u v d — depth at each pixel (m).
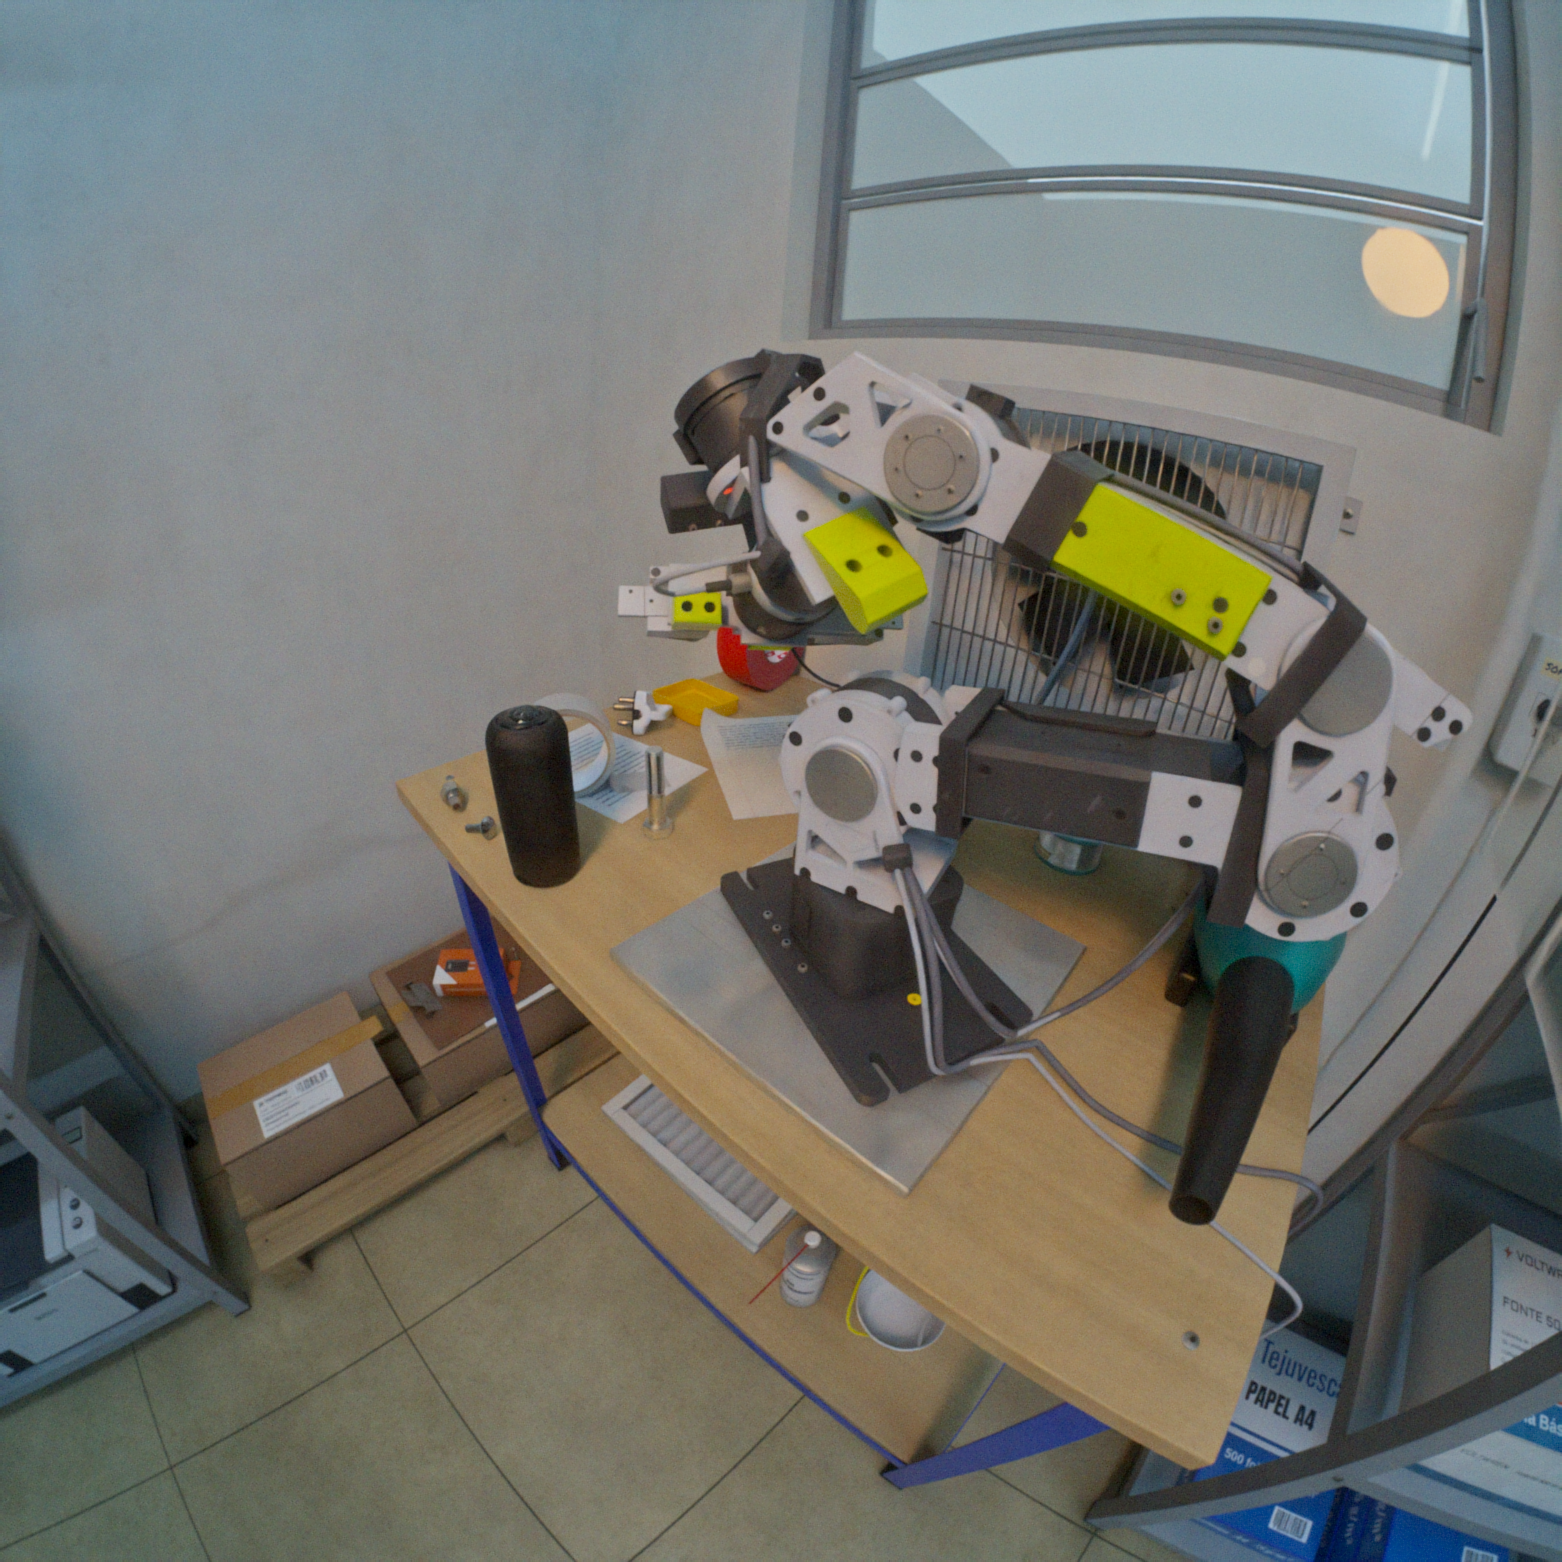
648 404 0.948
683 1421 0.618
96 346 0.432
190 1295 0.522
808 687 0.874
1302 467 0.367
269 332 0.599
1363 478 0.405
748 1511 0.516
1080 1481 0.532
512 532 1.023
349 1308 0.656
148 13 0.239
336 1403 0.528
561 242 0.845
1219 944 0.352
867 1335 0.594
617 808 0.582
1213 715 0.479
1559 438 0.273
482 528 0.977
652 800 0.531
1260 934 0.330
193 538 0.634
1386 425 0.375
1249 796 0.235
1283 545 0.397
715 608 0.392
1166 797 0.257
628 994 0.394
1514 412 0.293
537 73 0.653
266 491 0.691
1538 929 0.378
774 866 0.491
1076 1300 0.234
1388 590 0.421
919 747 0.303
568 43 0.652
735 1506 0.521
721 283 0.772
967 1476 0.557
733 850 0.540
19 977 0.451
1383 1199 0.434
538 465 1.007
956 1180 0.295
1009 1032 0.354
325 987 1.012
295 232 0.556
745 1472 0.563
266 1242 0.648
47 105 0.222
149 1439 0.364
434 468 0.873
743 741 0.717
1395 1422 0.215
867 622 0.286
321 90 0.466
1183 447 0.443
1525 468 0.303
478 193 0.709
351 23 0.431
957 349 0.610
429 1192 0.860
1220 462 0.428
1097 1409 0.192
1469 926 0.430
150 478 0.558
